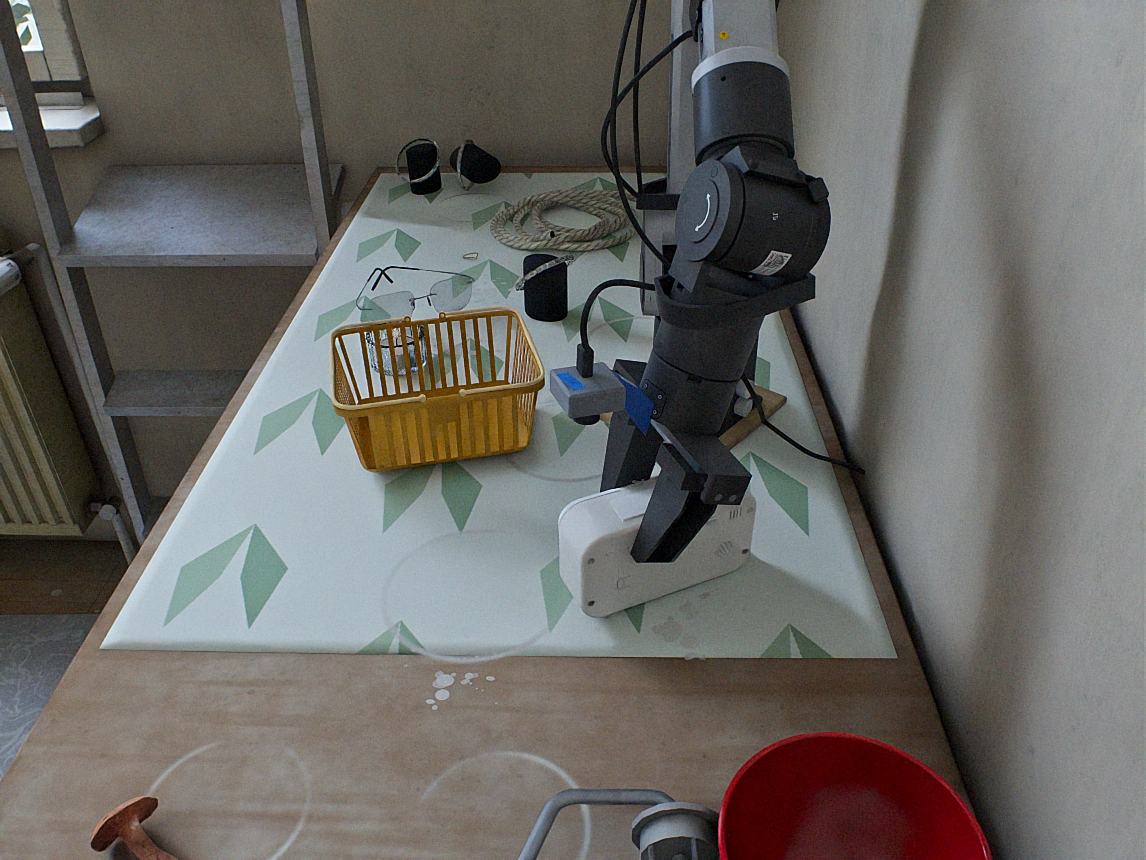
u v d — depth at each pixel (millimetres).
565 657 595
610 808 504
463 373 893
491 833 492
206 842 487
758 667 587
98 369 1412
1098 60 396
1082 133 410
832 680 577
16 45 1194
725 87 517
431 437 736
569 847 485
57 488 1646
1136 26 366
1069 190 423
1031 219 461
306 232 1319
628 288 1047
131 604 636
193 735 545
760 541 687
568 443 794
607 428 813
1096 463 399
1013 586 480
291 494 738
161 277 1551
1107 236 390
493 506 723
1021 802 466
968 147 541
